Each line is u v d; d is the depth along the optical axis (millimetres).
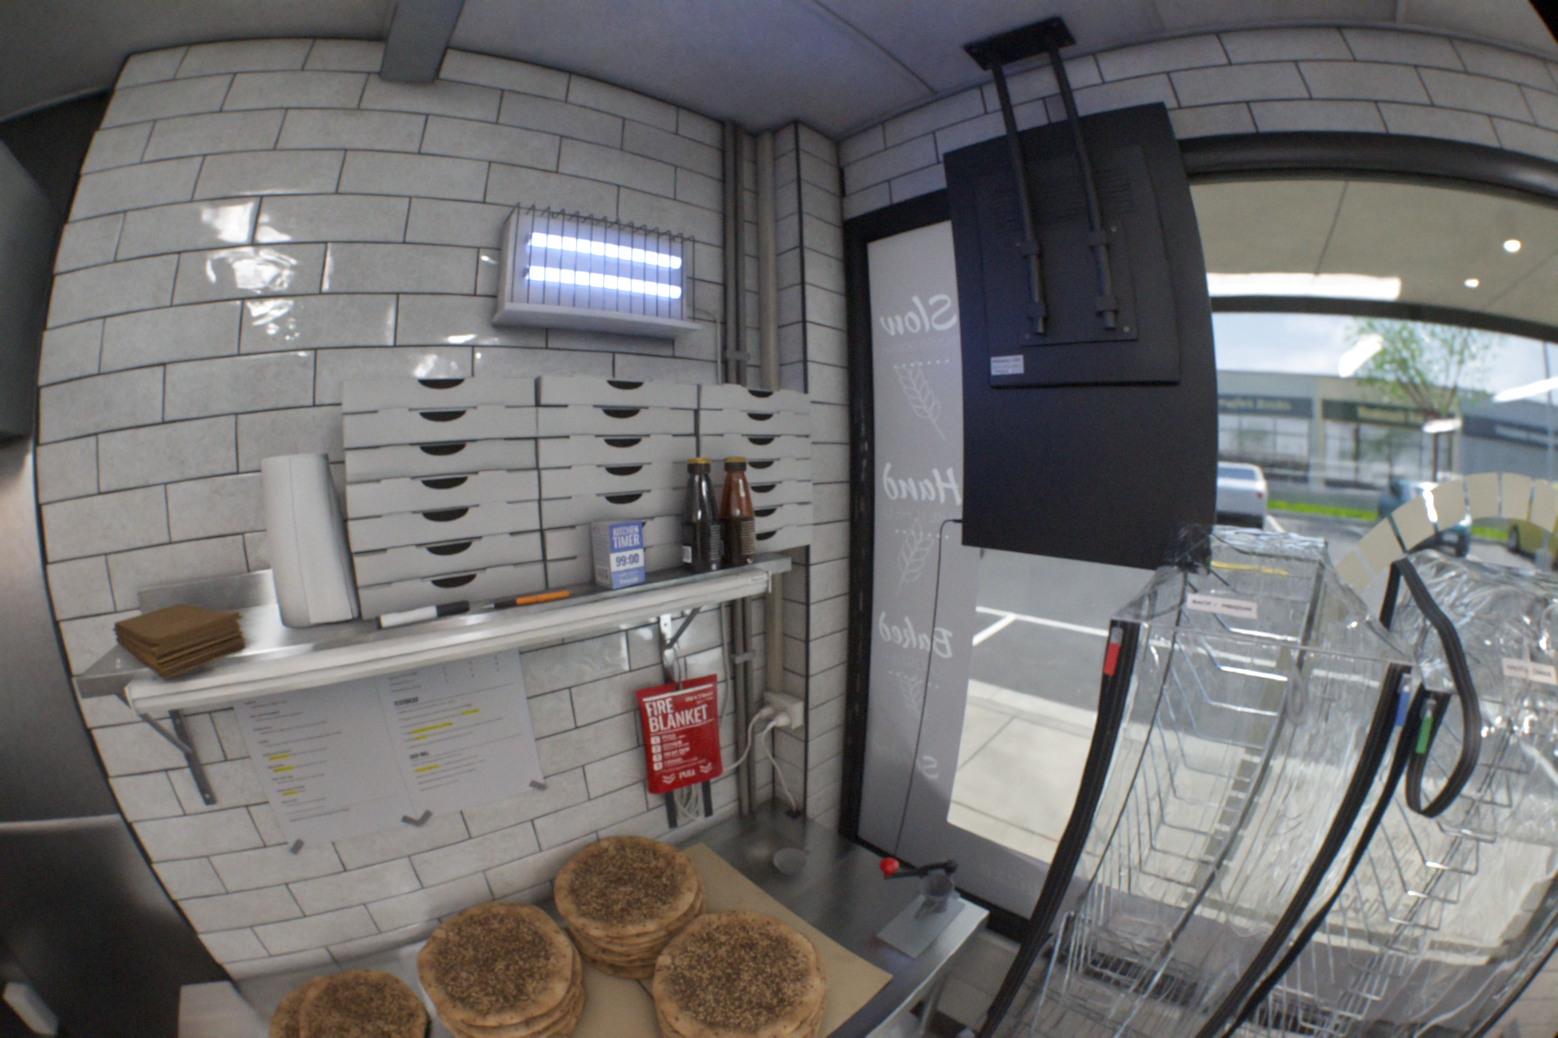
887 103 1021
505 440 721
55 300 245
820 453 1297
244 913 533
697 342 1183
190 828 488
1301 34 284
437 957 655
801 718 1376
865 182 1190
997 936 1105
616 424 829
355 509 571
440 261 775
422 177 708
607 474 830
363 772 759
